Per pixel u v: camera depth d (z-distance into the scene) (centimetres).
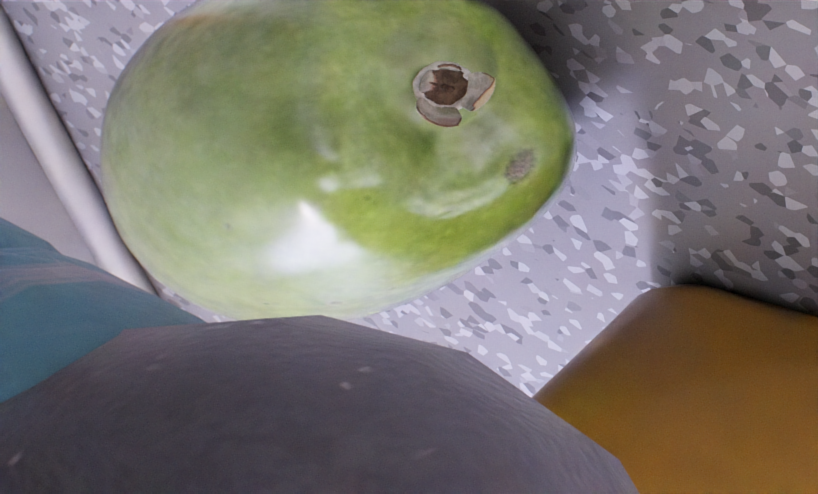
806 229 23.5
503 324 29.1
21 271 5.1
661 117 23.4
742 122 22.7
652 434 22.9
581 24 22.9
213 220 21.5
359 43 20.7
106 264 34.2
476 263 22.8
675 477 22.2
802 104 21.9
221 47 20.9
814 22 20.8
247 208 21.1
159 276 23.8
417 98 20.9
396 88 20.9
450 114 20.9
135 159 21.9
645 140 23.9
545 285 27.7
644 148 24.1
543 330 28.6
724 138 23.1
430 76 20.6
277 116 20.5
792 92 21.8
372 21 21.0
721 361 23.8
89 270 5.4
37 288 5.0
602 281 26.8
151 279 34.9
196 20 21.6
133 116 21.8
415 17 21.4
